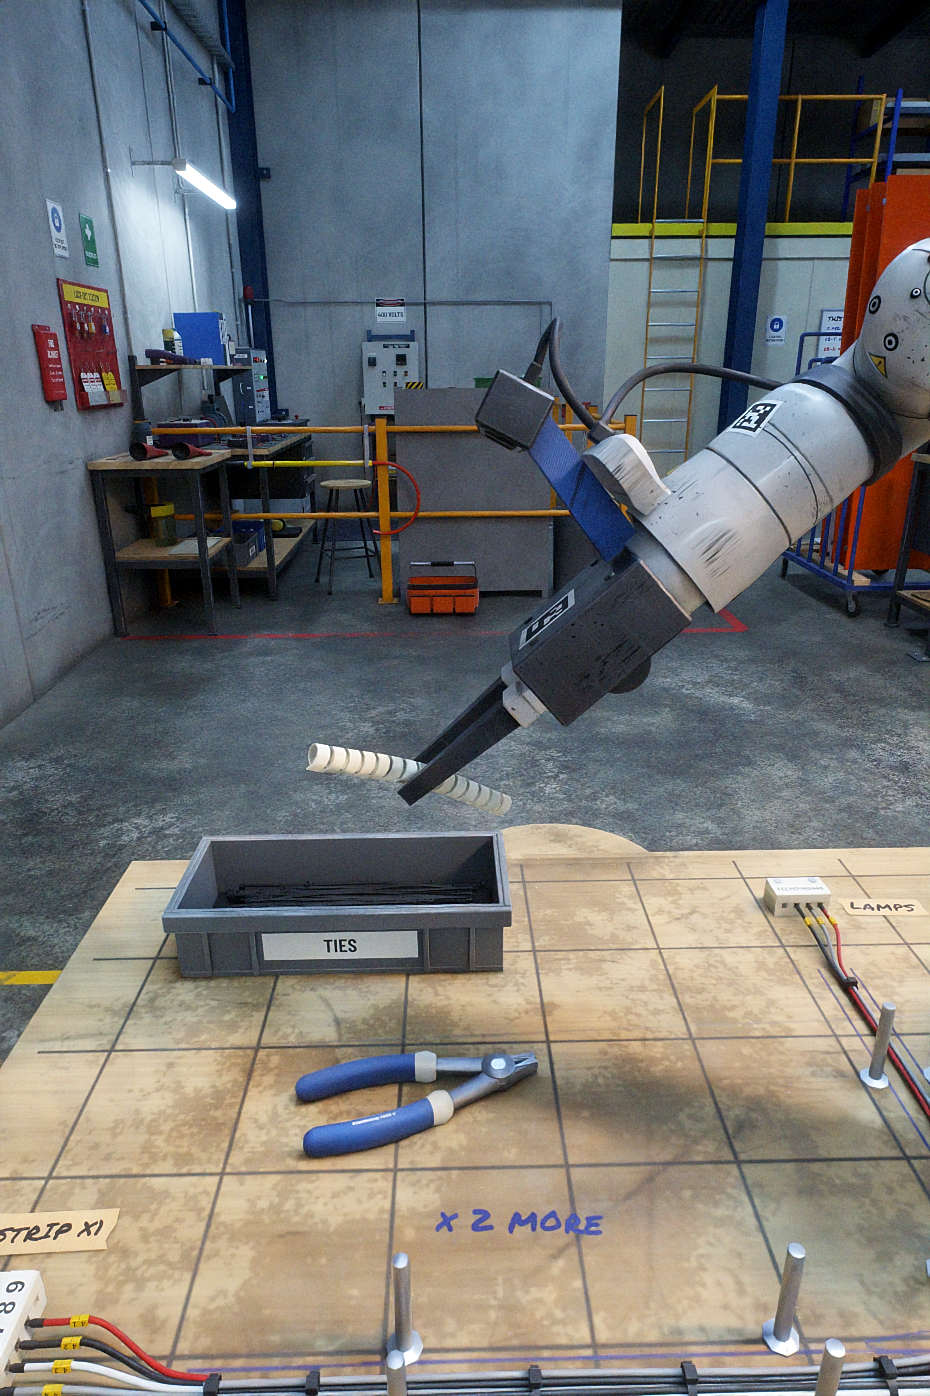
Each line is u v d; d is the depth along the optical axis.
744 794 2.857
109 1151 0.518
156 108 5.421
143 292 5.140
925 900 0.755
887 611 4.972
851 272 4.904
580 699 0.450
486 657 4.234
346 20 7.236
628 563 0.440
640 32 10.531
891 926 0.719
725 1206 0.481
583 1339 0.416
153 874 0.803
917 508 4.450
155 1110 0.546
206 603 4.557
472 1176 0.500
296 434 6.025
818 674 3.964
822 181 11.149
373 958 0.663
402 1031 0.610
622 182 11.107
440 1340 0.416
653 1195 0.488
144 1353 0.403
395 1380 0.350
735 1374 0.395
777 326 8.152
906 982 0.654
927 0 9.194
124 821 2.717
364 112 7.473
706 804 2.794
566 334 8.142
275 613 5.031
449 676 3.976
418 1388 0.392
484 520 5.147
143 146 5.176
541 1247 0.459
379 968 0.667
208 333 5.620
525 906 0.751
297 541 6.081
